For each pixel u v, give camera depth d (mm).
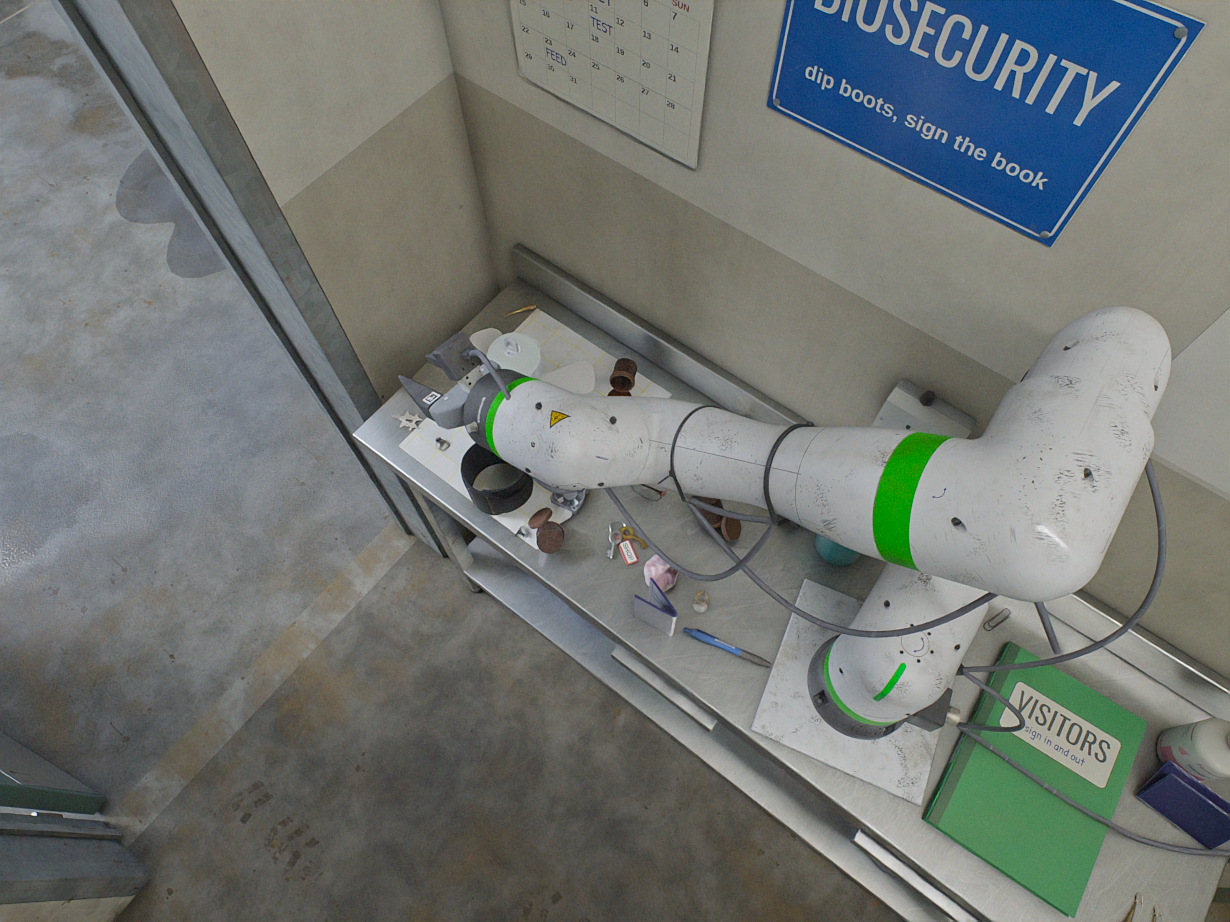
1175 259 735
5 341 2580
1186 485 920
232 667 2110
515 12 1032
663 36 909
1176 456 898
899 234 914
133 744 2024
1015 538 612
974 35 699
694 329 1329
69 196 2862
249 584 2212
